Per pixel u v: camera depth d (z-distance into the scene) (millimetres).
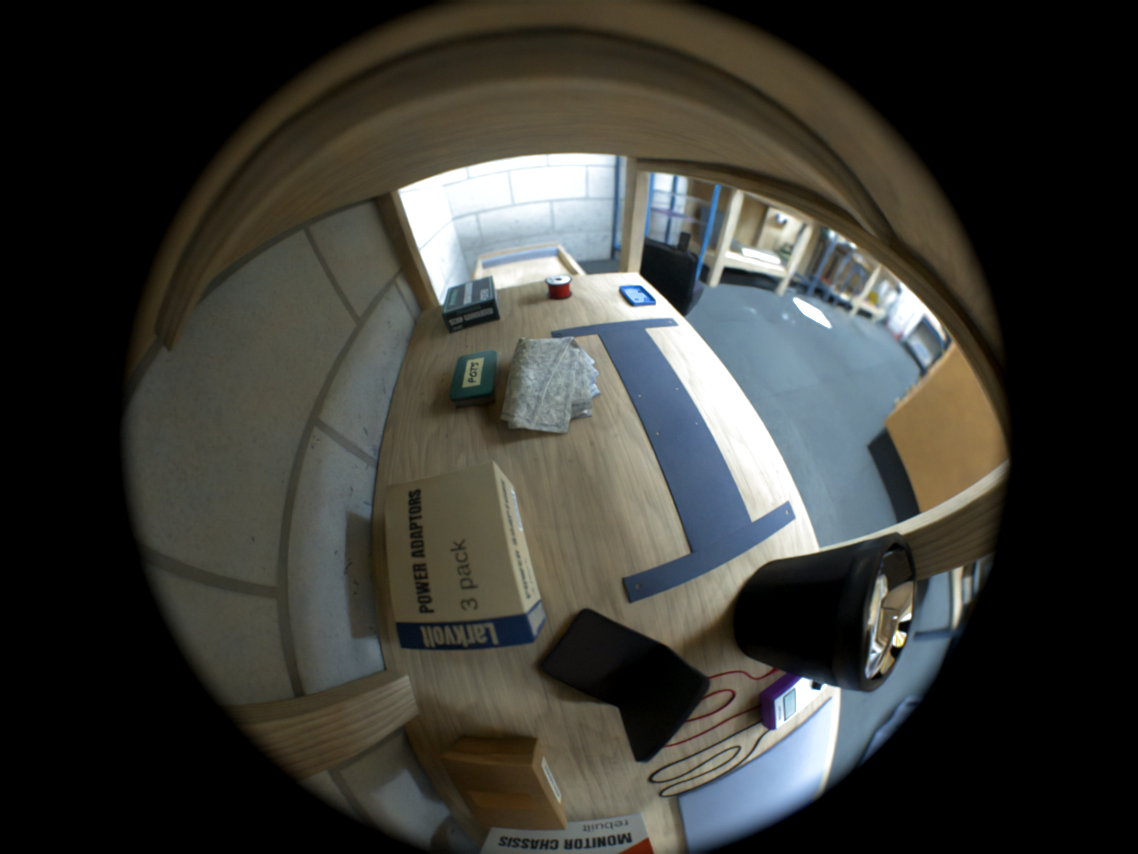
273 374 142
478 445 351
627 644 197
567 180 914
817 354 909
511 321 518
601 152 288
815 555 147
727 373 411
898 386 793
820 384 782
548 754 112
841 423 657
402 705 121
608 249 1359
